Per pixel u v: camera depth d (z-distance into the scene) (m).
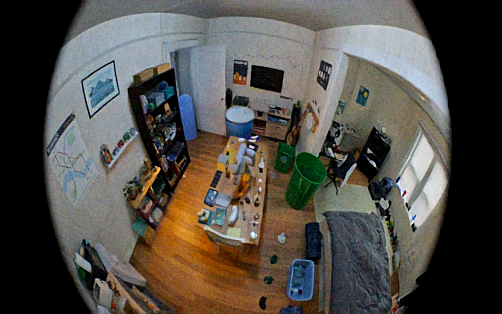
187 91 3.828
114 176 1.062
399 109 1.668
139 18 0.862
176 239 1.652
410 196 1.119
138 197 1.334
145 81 1.197
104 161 0.879
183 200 2.162
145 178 1.537
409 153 1.328
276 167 2.869
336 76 1.434
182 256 1.494
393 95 1.767
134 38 0.942
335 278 0.966
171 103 2.042
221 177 1.714
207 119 3.459
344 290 0.762
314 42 2.357
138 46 1.071
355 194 2.469
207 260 1.537
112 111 0.938
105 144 0.841
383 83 1.992
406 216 1.081
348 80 2.561
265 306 1.131
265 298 1.210
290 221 2.080
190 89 3.783
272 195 2.445
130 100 1.193
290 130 3.576
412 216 0.861
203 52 2.468
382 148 2.236
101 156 0.824
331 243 1.345
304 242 1.803
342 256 1.080
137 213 1.518
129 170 1.364
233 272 1.468
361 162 2.980
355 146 3.470
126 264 0.890
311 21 1.586
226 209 1.384
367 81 2.321
